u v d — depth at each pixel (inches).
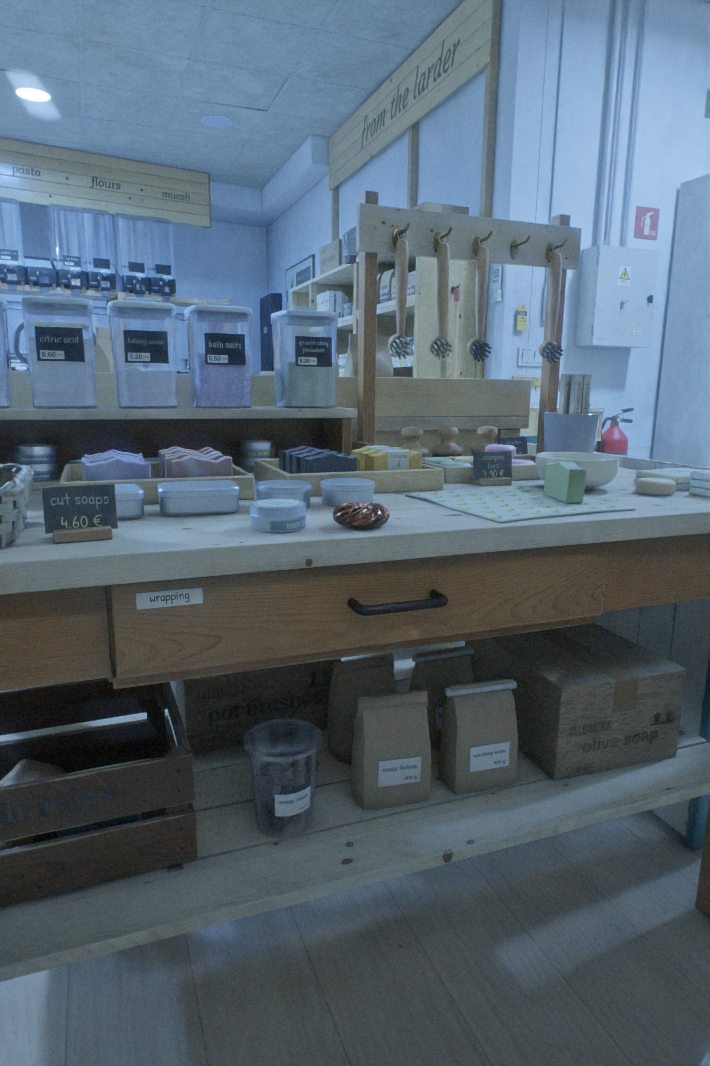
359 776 42.00
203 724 48.10
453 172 143.36
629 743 46.92
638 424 146.64
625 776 46.19
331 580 31.83
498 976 44.45
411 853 38.33
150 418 48.00
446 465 49.51
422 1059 38.90
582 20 123.36
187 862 37.69
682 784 45.32
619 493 44.52
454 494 42.56
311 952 46.17
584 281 132.95
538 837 40.78
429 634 34.38
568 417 57.40
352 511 32.63
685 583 41.11
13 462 50.44
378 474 43.25
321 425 58.30
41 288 207.47
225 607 30.25
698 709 55.02
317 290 191.21
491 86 125.86
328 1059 38.84
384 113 167.06
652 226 137.52
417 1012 41.83
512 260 60.11
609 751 46.48
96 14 138.43
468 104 136.19
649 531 36.92
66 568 26.59
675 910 50.25
